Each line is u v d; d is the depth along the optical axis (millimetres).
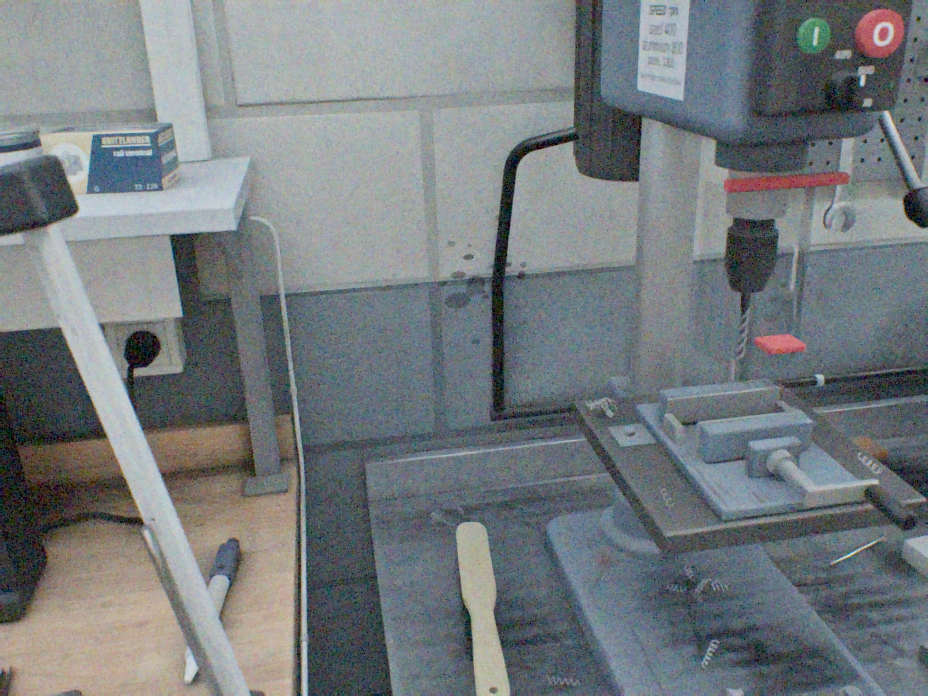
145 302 794
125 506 1032
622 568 964
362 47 974
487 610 856
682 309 898
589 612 897
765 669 814
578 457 1208
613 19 802
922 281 1229
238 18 940
